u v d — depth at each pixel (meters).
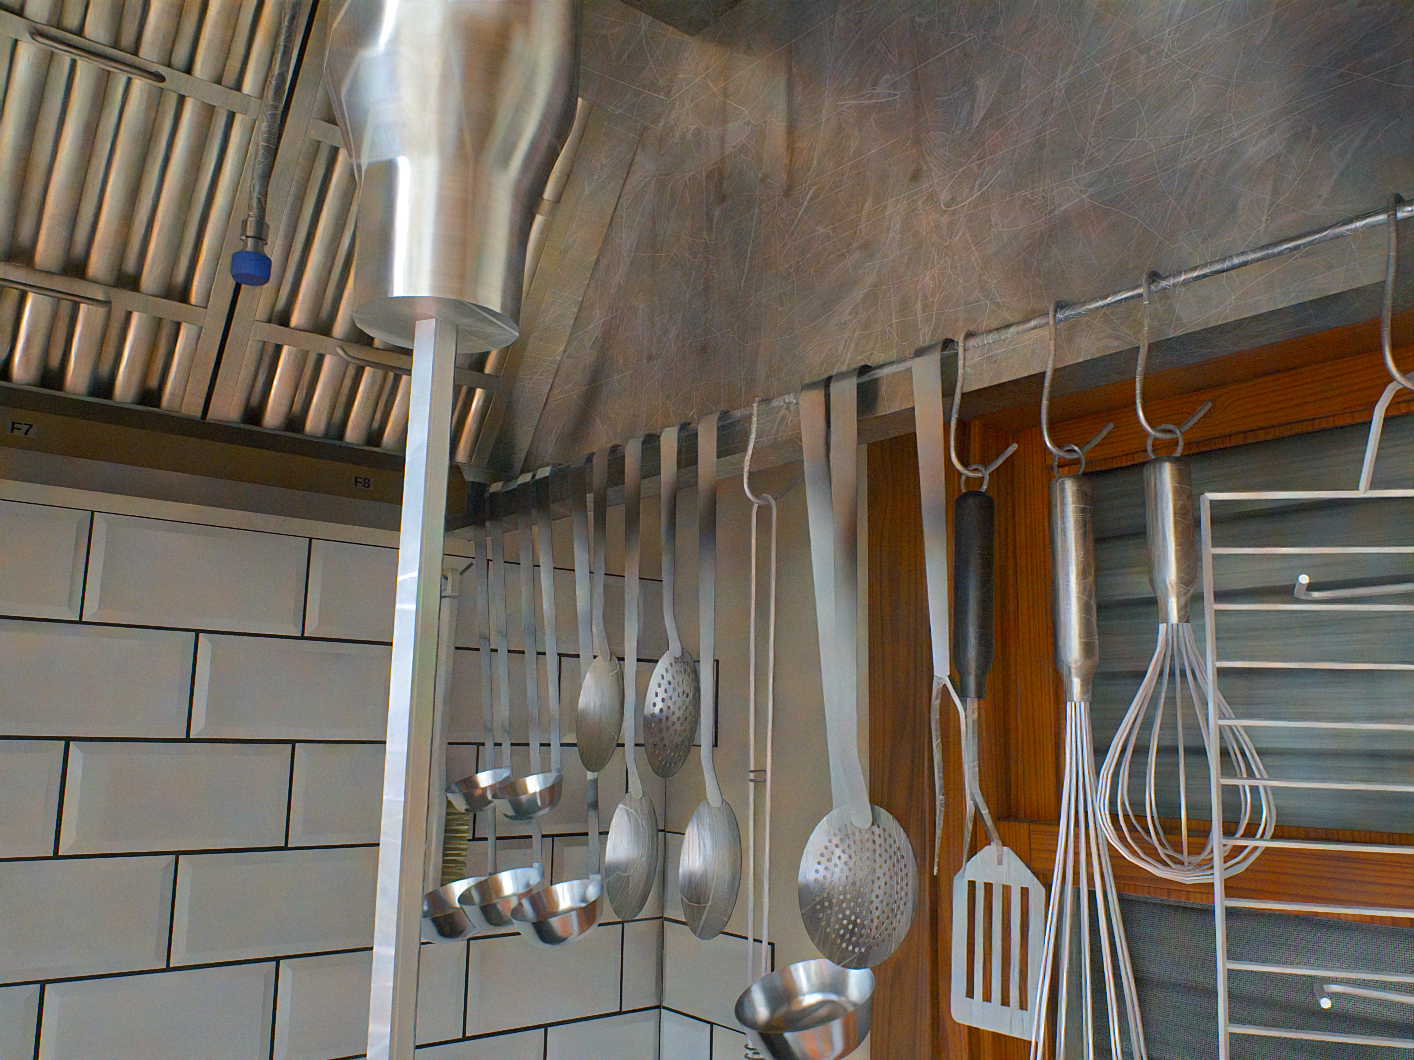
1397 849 0.466
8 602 0.959
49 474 0.943
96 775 0.986
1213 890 0.875
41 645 0.971
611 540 1.382
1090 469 1.066
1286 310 0.533
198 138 0.868
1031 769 1.068
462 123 0.092
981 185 0.742
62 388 0.900
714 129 0.987
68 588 0.990
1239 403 0.954
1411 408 0.852
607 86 1.016
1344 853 0.804
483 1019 1.188
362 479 1.028
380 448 1.066
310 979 1.080
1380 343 0.860
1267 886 0.843
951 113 0.771
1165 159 0.638
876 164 0.823
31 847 0.948
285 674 1.103
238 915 1.046
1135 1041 0.541
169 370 0.939
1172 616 0.547
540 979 1.237
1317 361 0.905
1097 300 0.606
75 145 0.827
